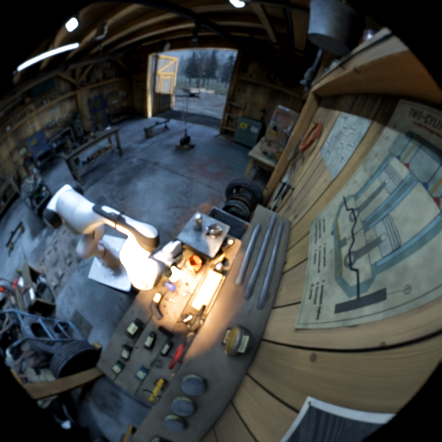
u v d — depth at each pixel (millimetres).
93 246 589
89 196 2116
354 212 283
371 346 86
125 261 411
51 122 1755
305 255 478
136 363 525
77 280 1297
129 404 550
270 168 2281
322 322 228
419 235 79
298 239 604
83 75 1593
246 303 505
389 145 161
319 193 560
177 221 2198
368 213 227
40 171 2055
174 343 673
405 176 118
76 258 1456
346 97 406
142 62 2887
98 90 2727
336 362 125
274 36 890
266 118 3729
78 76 1441
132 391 380
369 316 126
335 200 404
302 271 446
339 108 499
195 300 772
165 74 4033
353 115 344
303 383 145
